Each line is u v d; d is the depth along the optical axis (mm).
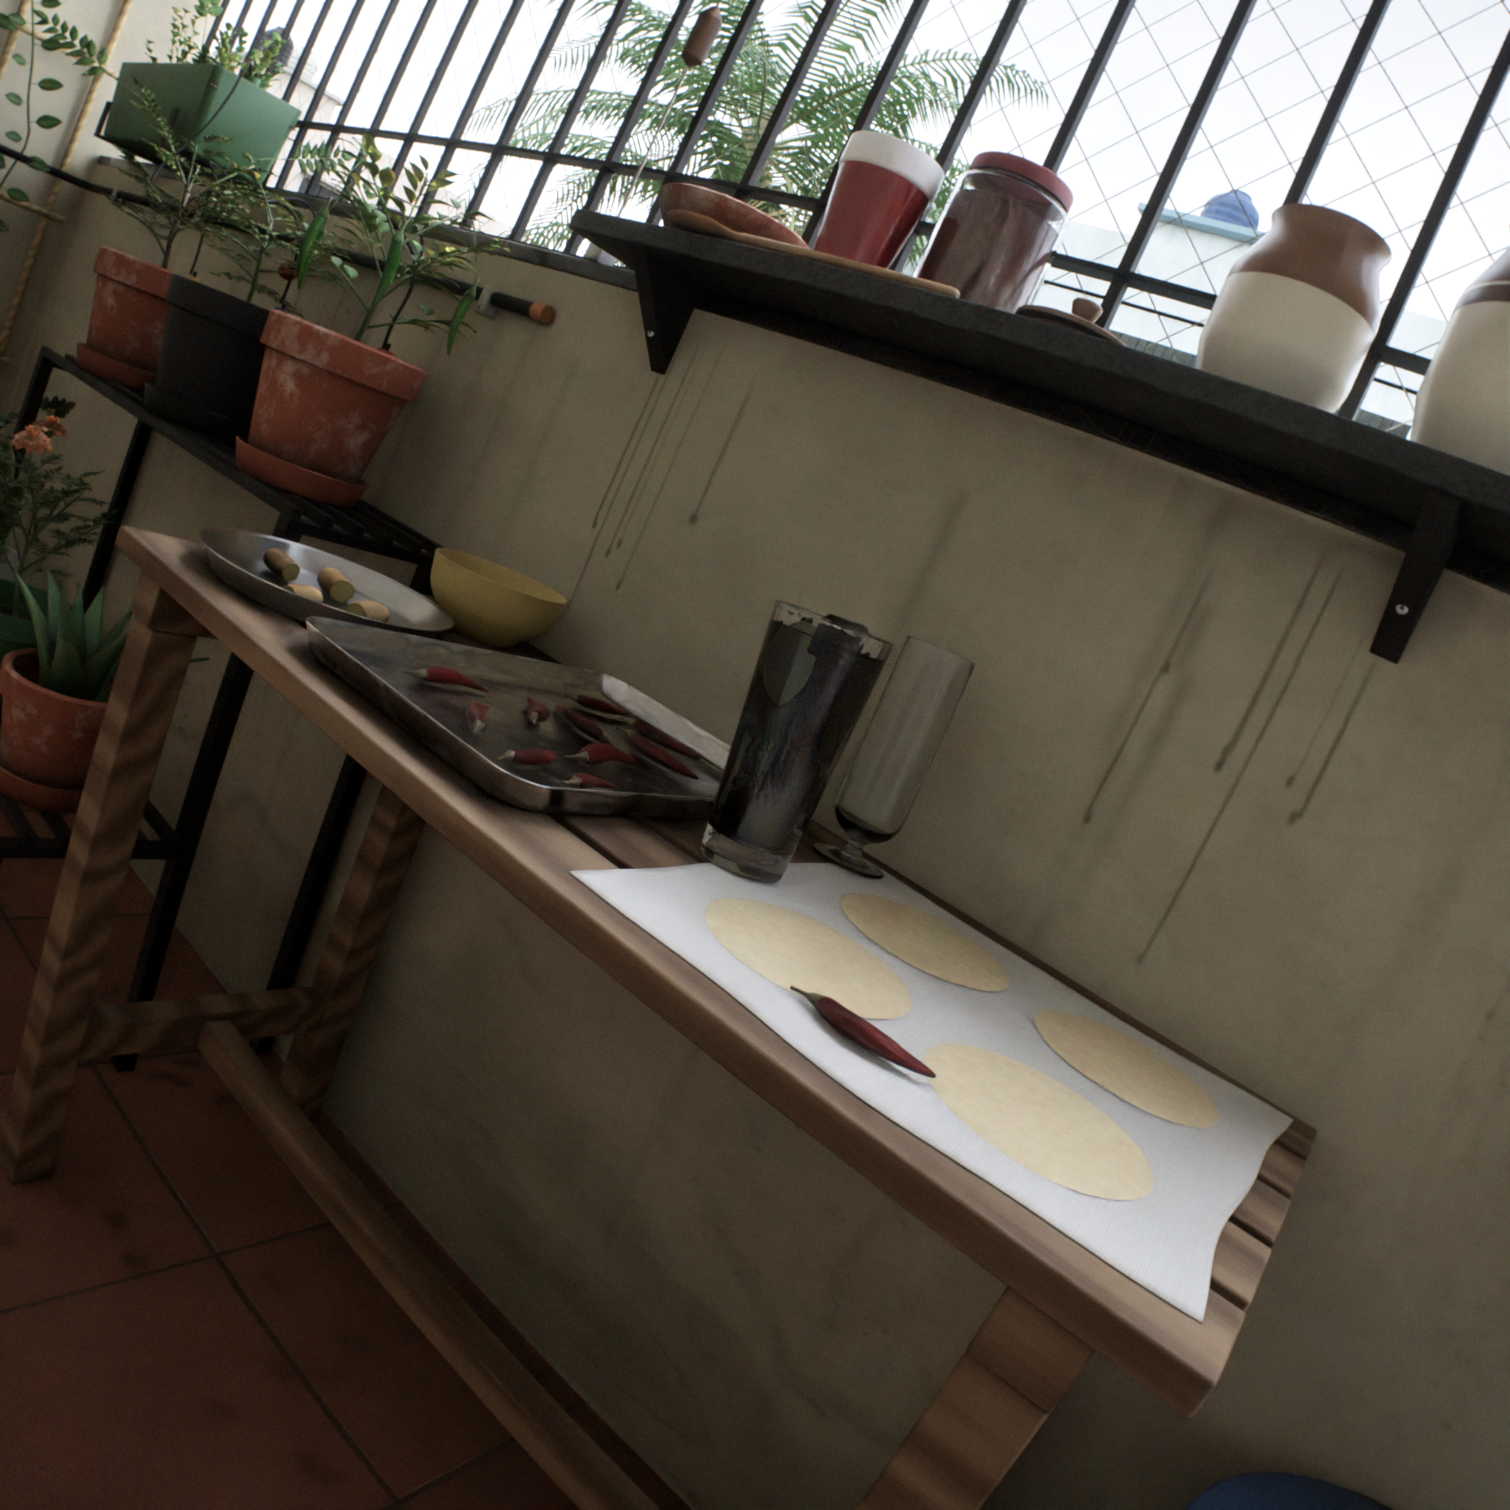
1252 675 708
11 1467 663
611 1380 960
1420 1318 611
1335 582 681
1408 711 651
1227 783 713
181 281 1154
